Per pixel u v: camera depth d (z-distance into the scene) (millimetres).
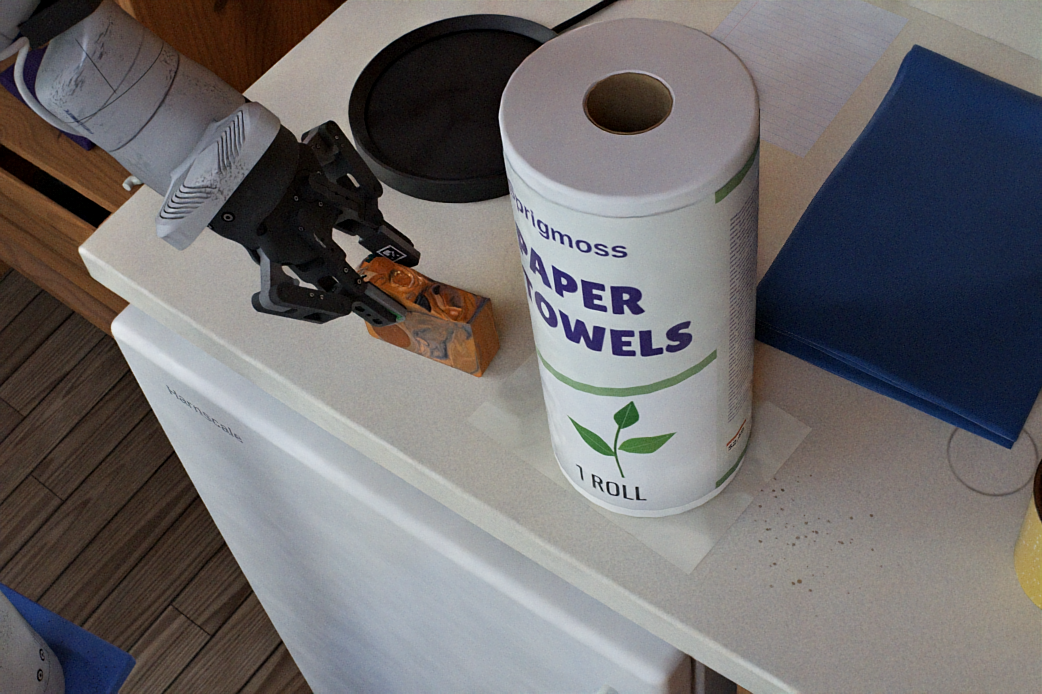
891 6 1111
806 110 1049
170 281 1013
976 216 966
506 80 1077
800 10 1117
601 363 740
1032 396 876
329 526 1056
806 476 866
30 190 1899
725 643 806
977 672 776
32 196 1904
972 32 1085
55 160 1689
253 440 1024
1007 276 933
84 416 2079
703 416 784
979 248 949
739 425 827
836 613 809
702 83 676
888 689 777
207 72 799
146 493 1986
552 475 884
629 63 689
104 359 2140
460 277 987
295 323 978
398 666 1241
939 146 1008
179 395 1069
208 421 1067
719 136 654
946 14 1089
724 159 645
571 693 976
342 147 897
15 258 2124
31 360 2154
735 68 680
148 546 1933
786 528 846
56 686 911
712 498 863
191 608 1869
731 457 843
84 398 2099
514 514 871
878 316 924
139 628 1857
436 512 942
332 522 1044
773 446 880
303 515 1081
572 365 756
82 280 2026
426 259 1000
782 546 839
